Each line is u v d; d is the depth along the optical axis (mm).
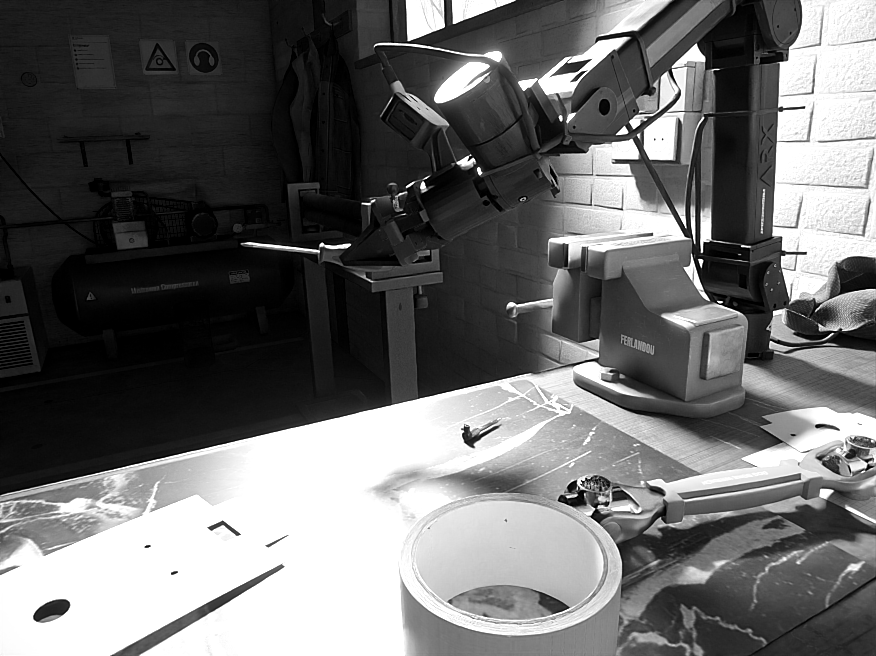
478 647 257
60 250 3767
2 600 354
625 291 621
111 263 3517
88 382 3253
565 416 587
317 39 3167
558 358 1775
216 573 377
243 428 2654
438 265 1624
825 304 781
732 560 378
